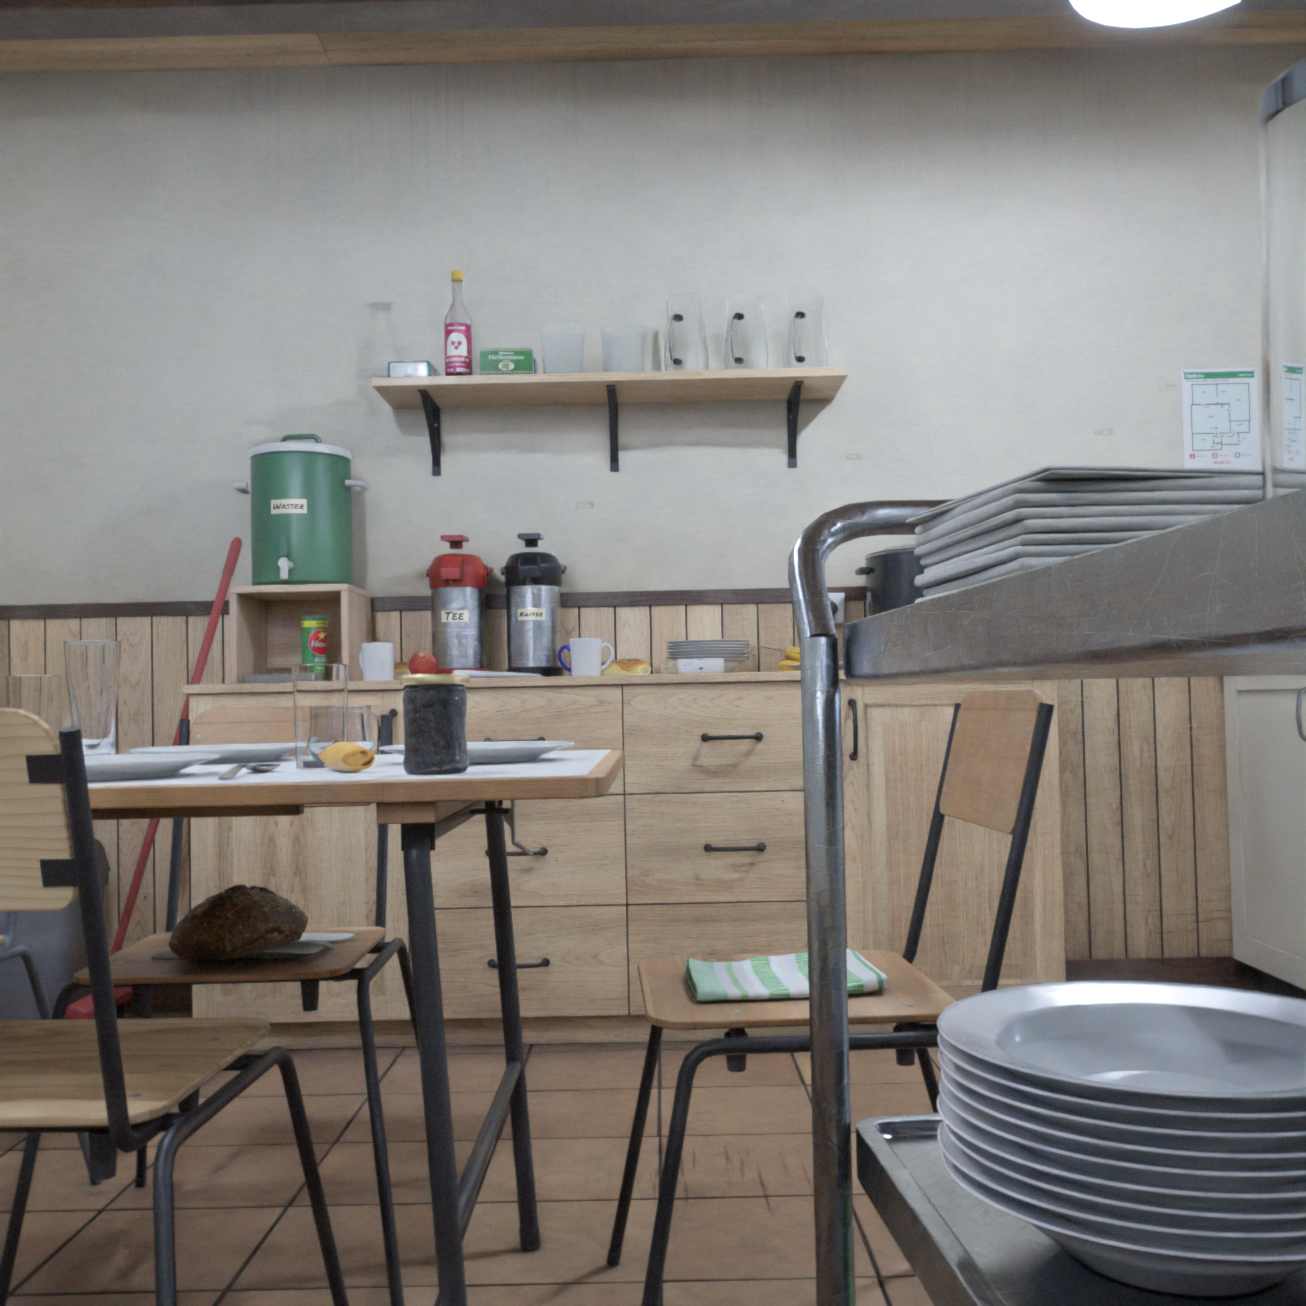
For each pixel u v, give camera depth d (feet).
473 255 11.798
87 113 11.852
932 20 11.271
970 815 5.481
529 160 11.821
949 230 11.785
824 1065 2.666
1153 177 11.792
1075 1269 2.036
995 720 5.424
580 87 11.840
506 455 11.742
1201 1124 1.847
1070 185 11.793
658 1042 6.052
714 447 11.736
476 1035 10.224
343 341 11.779
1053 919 10.128
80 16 9.928
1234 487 1.981
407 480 11.738
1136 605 1.309
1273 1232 1.769
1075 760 11.636
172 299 11.798
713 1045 4.679
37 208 11.827
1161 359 11.743
